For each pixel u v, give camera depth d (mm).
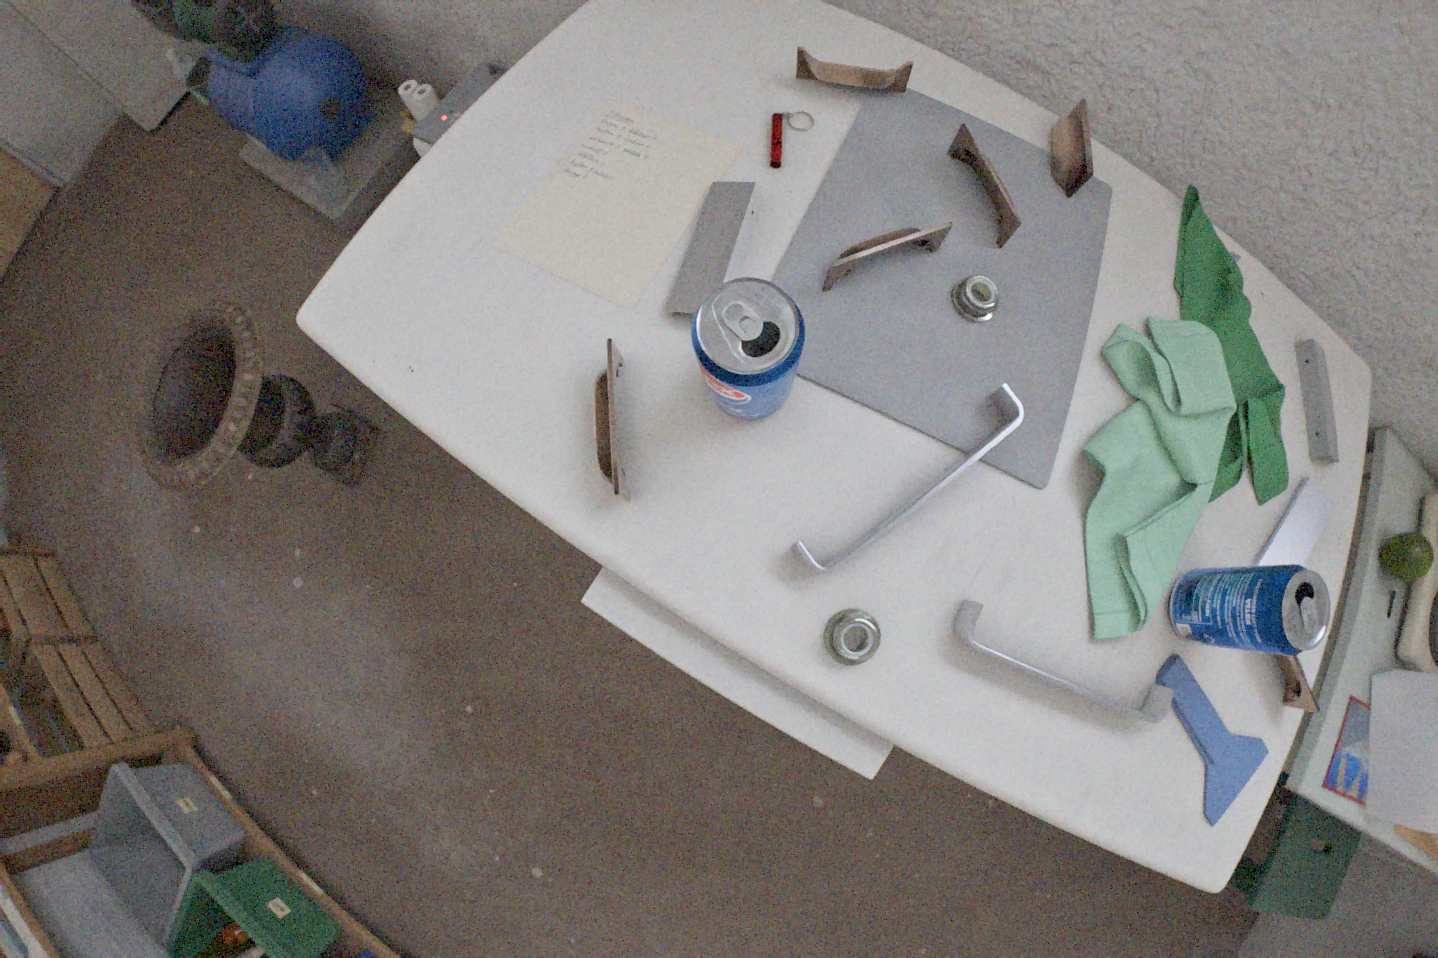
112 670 1078
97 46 1140
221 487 1243
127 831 815
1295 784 422
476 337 417
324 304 427
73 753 689
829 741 369
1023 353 410
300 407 985
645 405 404
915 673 359
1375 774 392
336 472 1204
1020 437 394
